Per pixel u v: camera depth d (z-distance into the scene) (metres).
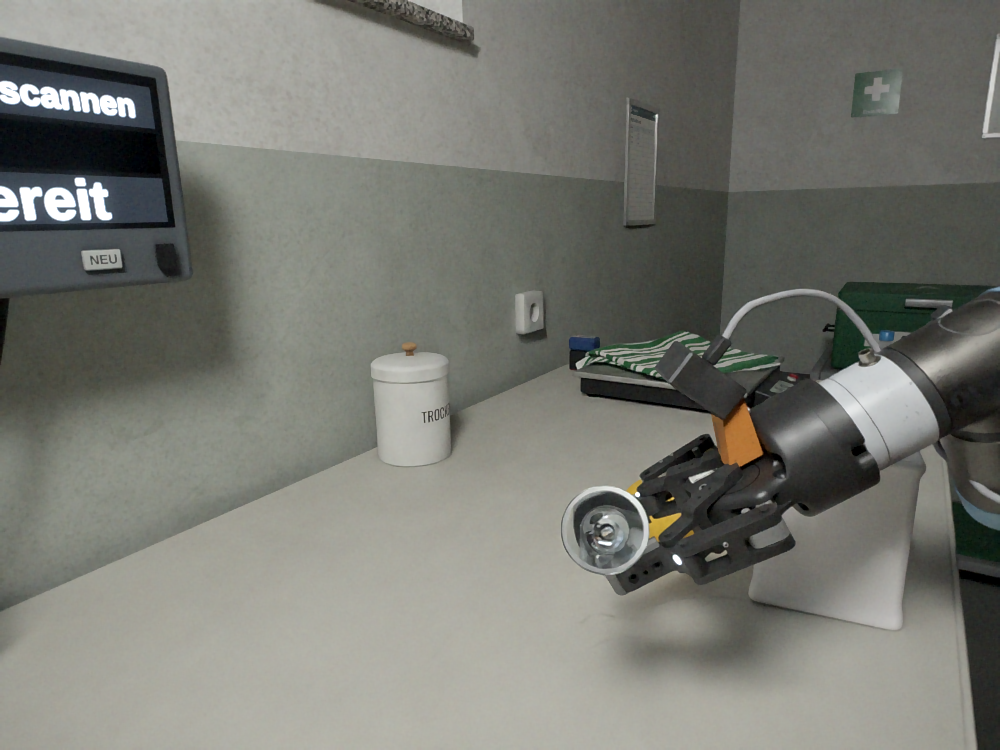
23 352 0.593
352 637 0.533
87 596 0.599
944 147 2.272
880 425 0.371
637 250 1.875
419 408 0.878
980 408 0.370
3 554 0.598
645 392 1.153
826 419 0.374
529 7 1.248
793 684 0.470
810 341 2.633
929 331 0.386
